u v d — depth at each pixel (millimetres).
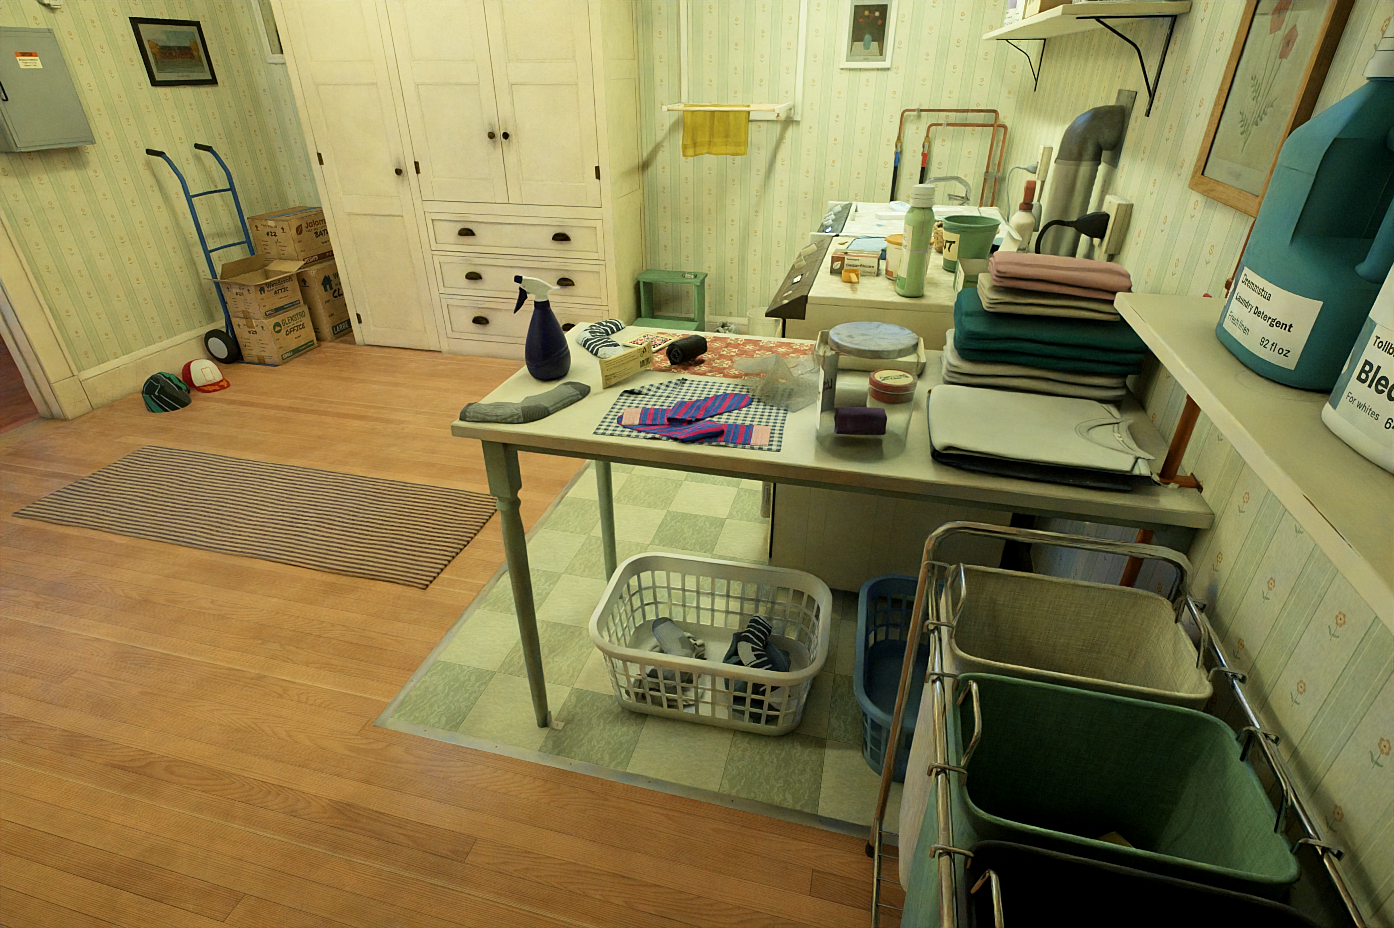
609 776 1696
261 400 3632
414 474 2963
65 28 3239
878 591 1956
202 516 2684
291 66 3608
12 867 1514
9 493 2850
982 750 979
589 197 3543
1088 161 1804
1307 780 804
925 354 1675
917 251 1748
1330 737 776
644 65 3649
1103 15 1499
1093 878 710
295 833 1577
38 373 3326
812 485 1283
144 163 3652
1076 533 1731
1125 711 888
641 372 1587
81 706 1895
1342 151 592
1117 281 1318
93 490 2854
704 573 2020
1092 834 1000
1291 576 878
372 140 3699
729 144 3351
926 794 1103
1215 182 1180
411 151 3663
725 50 3523
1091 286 1322
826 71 3457
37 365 3301
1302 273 615
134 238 3648
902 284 1799
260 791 1669
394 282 4076
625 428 1342
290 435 3284
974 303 1475
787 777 1694
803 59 3438
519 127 3475
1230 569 1019
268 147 4360
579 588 2311
